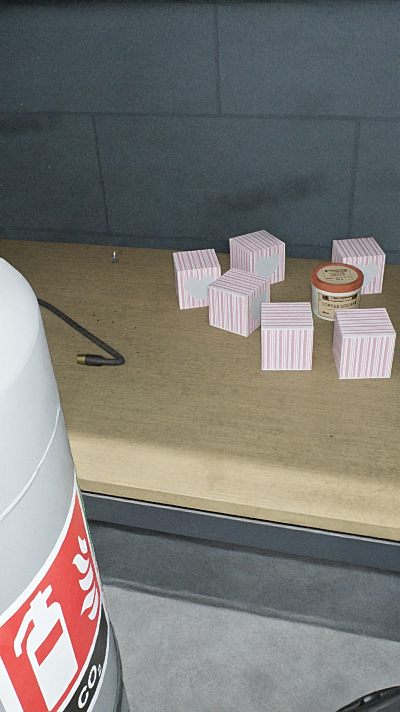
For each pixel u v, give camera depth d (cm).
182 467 71.9
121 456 73.9
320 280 93.1
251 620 80.1
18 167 121.1
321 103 101.5
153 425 78.1
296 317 84.4
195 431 76.8
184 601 82.9
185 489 69.1
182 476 70.8
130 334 95.3
